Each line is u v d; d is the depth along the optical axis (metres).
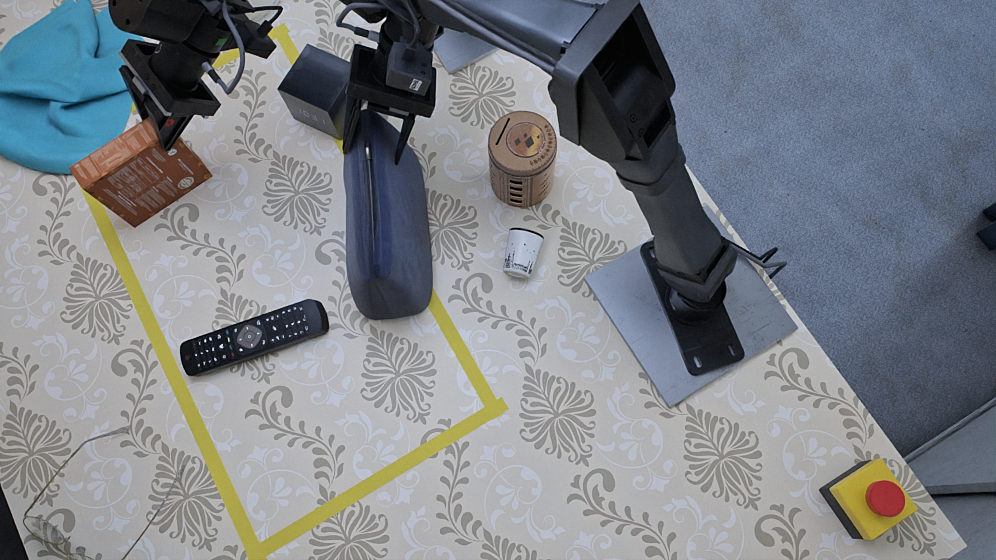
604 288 0.983
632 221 1.019
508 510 0.911
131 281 1.005
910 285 1.879
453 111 1.073
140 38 1.116
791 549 0.892
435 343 0.974
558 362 0.964
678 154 0.723
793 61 2.073
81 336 0.984
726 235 1.002
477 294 0.992
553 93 0.659
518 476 0.922
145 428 0.947
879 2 2.125
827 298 1.872
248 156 1.057
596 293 0.981
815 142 1.999
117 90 1.079
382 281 0.854
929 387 1.803
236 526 0.910
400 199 0.908
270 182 1.045
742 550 0.893
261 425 0.946
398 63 0.738
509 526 0.905
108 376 0.968
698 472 0.920
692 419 0.939
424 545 0.901
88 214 1.035
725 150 1.997
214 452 0.937
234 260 1.012
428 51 0.815
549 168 0.948
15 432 0.949
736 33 2.103
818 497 0.909
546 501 0.913
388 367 0.965
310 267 1.007
